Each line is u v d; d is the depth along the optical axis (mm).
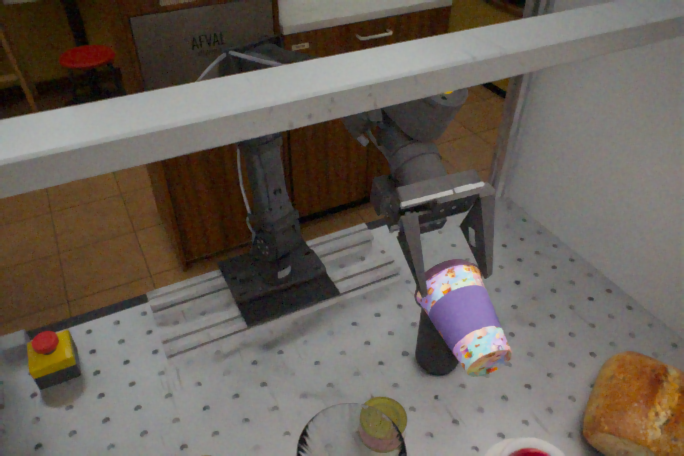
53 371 929
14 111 3301
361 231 1219
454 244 1240
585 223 1169
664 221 997
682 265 989
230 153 2033
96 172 222
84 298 2137
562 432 887
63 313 2078
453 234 1265
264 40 813
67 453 855
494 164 1323
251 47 785
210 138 236
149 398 930
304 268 1094
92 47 2882
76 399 928
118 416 904
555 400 932
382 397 888
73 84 2772
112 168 224
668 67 908
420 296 640
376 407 877
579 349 1015
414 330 1047
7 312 2080
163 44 1701
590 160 1109
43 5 3212
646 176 1004
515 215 1320
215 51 1791
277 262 1026
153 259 2310
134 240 2402
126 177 2773
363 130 662
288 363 987
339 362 989
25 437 875
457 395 938
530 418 906
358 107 262
